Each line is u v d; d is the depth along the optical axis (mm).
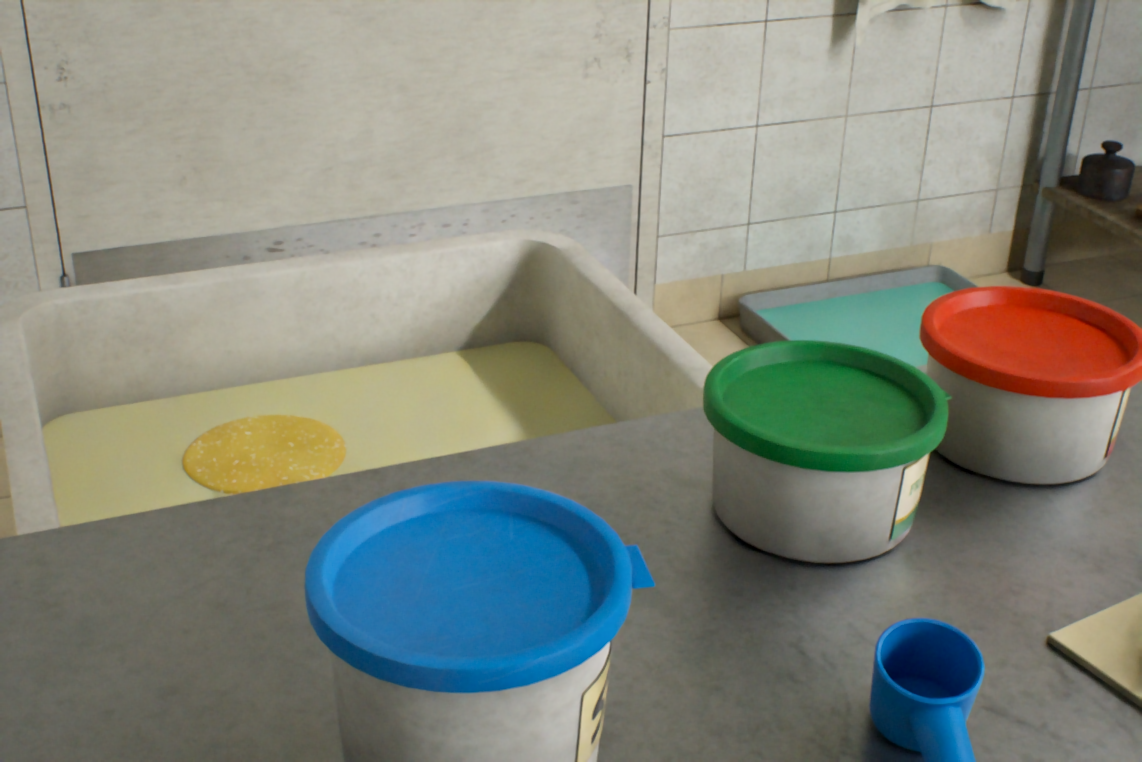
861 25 2665
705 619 588
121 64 2244
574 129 2603
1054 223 3165
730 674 557
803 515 611
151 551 621
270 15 2301
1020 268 3185
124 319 1153
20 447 927
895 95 2846
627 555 479
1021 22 2889
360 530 495
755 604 598
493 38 2465
